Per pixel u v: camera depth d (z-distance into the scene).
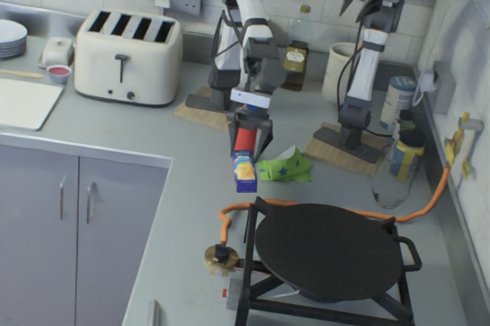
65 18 2.414
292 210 1.570
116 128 2.032
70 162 1.999
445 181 1.759
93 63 2.089
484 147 1.644
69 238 2.137
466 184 1.728
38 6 2.414
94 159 1.989
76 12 2.415
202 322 1.448
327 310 1.366
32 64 2.289
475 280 1.534
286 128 2.162
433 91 2.012
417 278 1.654
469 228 1.662
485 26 1.765
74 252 2.163
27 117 1.995
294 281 1.376
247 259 1.459
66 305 2.274
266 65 1.677
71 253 2.165
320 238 1.500
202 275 1.564
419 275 1.664
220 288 1.537
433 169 1.974
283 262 1.419
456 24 2.032
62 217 2.054
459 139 1.692
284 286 1.569
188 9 2.343
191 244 1.646
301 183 1.920
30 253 2.175
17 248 2.168
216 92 2.125
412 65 2.431
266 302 1.362
